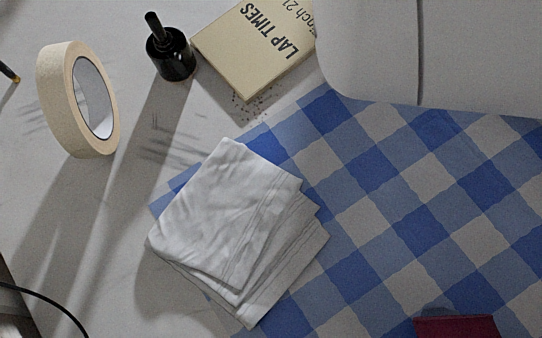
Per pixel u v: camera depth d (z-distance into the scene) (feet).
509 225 1.482
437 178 1.536
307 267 1.468
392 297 1.439
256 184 1.523
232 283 1.446
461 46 0.337
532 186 1.503
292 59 1.656
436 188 1.527
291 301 1.450
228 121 1.633
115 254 1.524
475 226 1.486
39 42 1.763
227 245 1.481
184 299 1.473
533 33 0.320
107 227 1.550
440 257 1.464
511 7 0.308
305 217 1.496
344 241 1.494
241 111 1.642
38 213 1.575
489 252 1.462
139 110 1.661
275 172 1.547
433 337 1.206
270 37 1.685
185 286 1.484
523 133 1.556
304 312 1.438
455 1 0.310
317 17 0.357
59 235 1.550
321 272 1.463
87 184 1.595
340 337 1.411
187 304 1.468
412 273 1.454
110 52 1.734
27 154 1.637
